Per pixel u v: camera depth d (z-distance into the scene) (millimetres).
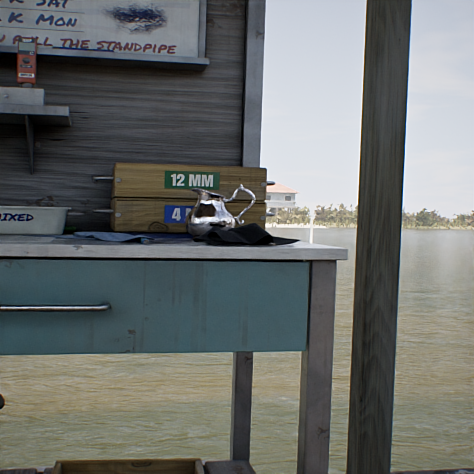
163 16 1638
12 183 1608
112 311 1066
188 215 1305
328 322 1140
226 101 1684
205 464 1681
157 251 1065
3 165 1602
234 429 1712
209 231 1160
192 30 1652
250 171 1406
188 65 1611
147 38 1635
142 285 1072
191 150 1676
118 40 1623
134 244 1092
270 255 1097
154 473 1472
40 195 1620
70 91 1619
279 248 1099
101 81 1630
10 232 1380
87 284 1058
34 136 1611
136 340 1075
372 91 1832
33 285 1044
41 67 1605
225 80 1680
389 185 1842
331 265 1136
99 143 1637
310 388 1141
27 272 1041
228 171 1399
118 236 1250
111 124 1639
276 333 1114
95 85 1628
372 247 1844
